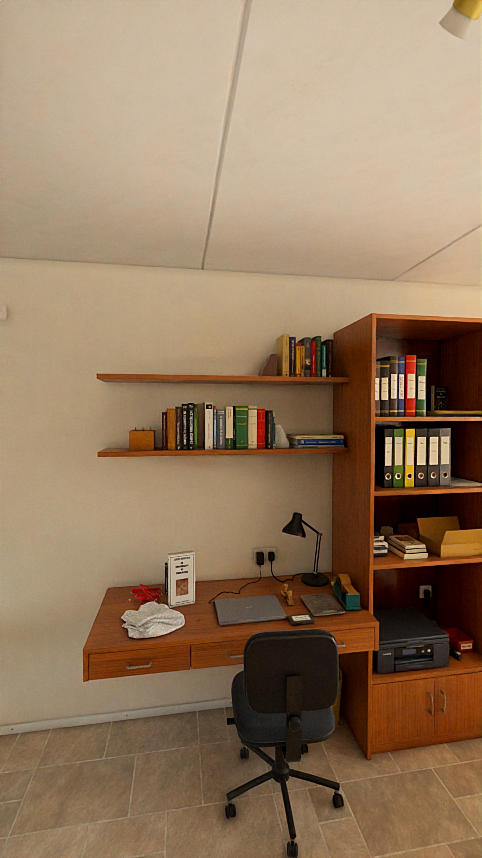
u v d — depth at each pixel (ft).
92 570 7.424
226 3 2.657
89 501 7.375
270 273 7.779
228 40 2.921
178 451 6.807
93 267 7.252
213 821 5.696
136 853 5.281
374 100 3.480
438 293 8.420
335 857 5.235
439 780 6.336
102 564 7.451
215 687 7.892
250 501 7.887
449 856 5.247
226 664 5.865
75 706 7.454
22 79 3.262
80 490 7.342
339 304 8.061
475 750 6.897
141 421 7.484
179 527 7.669
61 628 7.366
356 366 7.021
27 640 7.273
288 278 7.866
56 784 6.264
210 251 6.724
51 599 7.320
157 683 7.697
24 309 7.081
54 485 7.263
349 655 7.374
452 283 8.375
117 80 3.272
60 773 6.455
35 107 3.561
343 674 7.649
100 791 6.148
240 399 7.786
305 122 3.744
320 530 8.153
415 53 3.026
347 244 6.444
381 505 8.330
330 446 7.330
